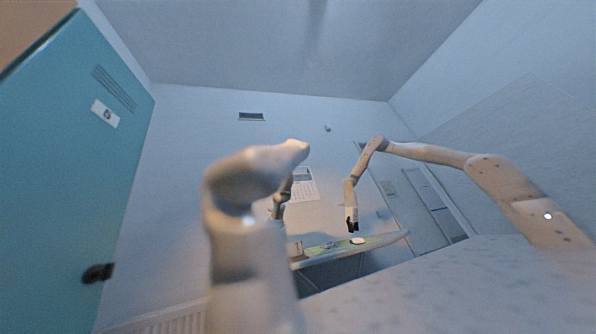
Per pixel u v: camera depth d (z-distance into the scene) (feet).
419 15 4.477
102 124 1.272
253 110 5.292
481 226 4.673
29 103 0.854
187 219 3.193
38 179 0.851
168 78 4.883
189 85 5.209
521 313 0.619
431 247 9.088
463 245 1.654
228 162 0.575
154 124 4.160
